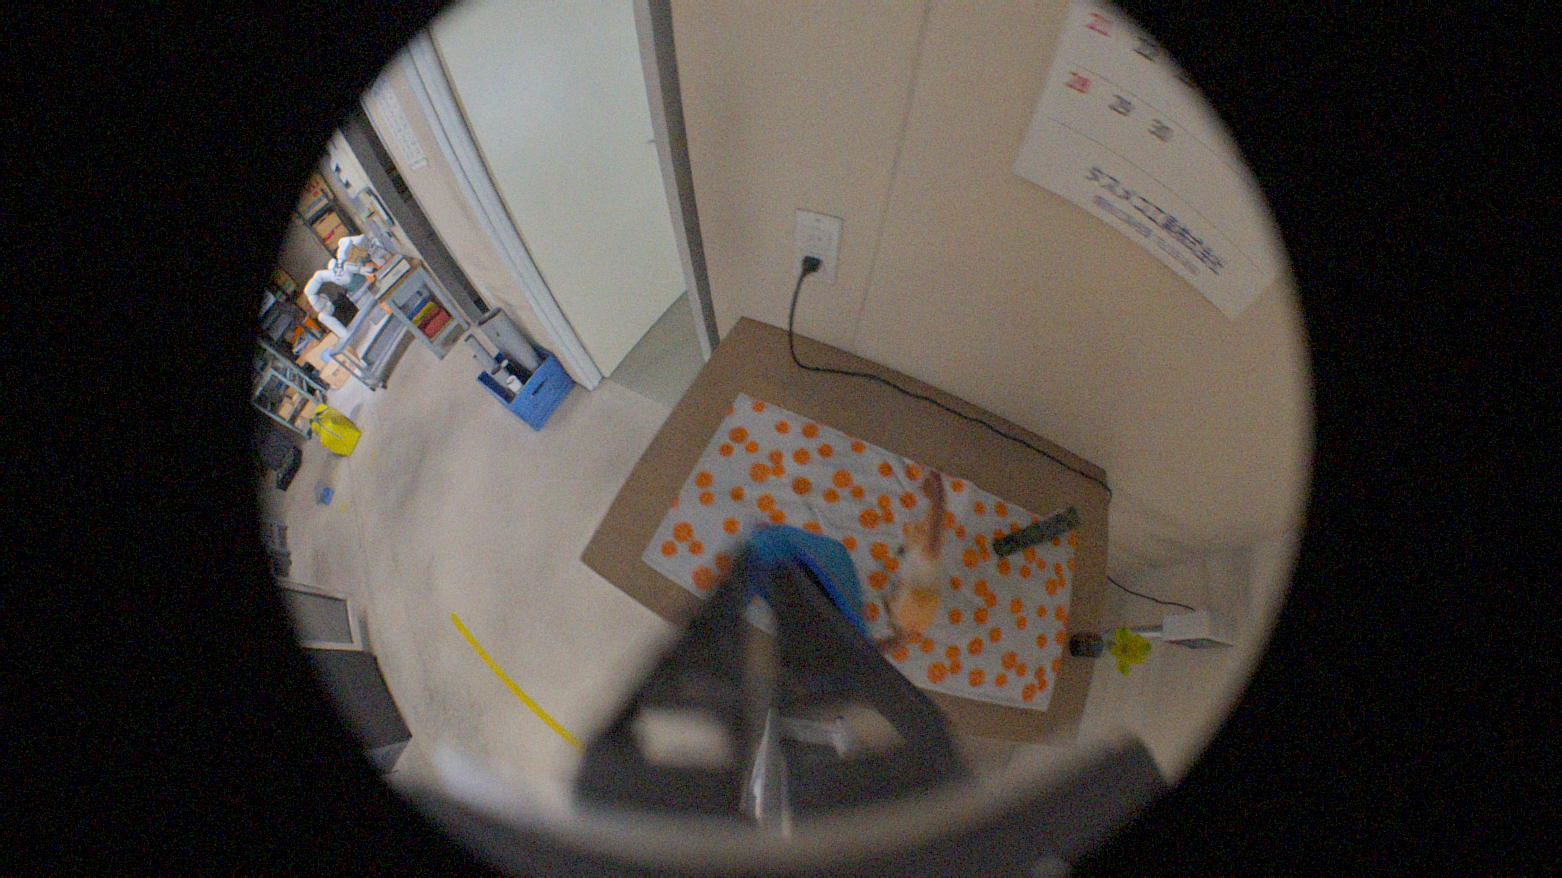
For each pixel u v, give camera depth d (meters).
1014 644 0.355
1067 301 0.325
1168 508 0.453
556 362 1.484
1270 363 0.151
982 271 0.365
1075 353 0.372
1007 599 0.390
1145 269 0.226
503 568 1.146
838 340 0.605
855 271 0.465
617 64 0.752
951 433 0.532
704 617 0.067
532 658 0.965
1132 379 0.336
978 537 0.442
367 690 0.544
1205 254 0.157
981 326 0.434
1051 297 0.335
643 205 1.352
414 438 1.450
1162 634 0.414
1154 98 0.097
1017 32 0.127
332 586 0.833
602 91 0.788
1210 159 0.094
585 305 1.324
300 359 1.259
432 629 0.920
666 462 0.498
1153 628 0.487
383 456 1.361
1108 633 0.645
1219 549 0.411
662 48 0.251
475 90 0.417
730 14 0.198
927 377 0.576
